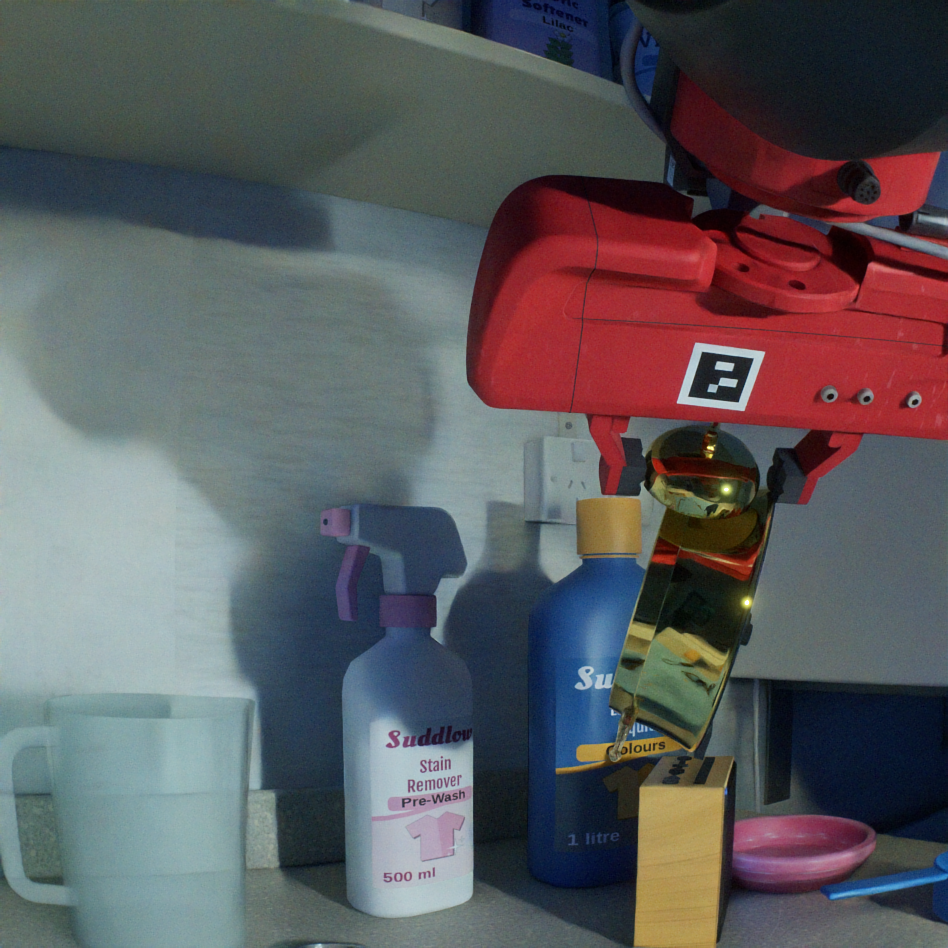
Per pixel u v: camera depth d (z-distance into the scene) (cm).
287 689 66.8
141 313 64.3
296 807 63.1
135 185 64.8
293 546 68.4
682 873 45.9
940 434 33.0
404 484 73.8
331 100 57.5
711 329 30.2
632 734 60.0
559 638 60.2
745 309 29.7
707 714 34.6
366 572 71.2
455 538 59.3
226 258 68.1
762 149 23.8
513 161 67.2
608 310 29.8
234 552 66.0
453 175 69.7
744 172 24.6
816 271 28.8
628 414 32.4
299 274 71.1
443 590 74.4
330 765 67.7
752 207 31.7
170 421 64.7
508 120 60.8
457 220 78.9
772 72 12.0
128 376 63.4
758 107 13.3
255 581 66.6
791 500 36.4
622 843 58.8
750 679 91.2
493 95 57.3
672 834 46.4
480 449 77.7
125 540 62.0
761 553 34.4
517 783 72.7
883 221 72.3
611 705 38.2
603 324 29.9
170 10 45.5
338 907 53.8
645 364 30.9
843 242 31.2
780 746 92.0
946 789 110.1
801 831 62.5
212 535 65.3
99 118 57.2
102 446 61.9
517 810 72.4
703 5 11.7
